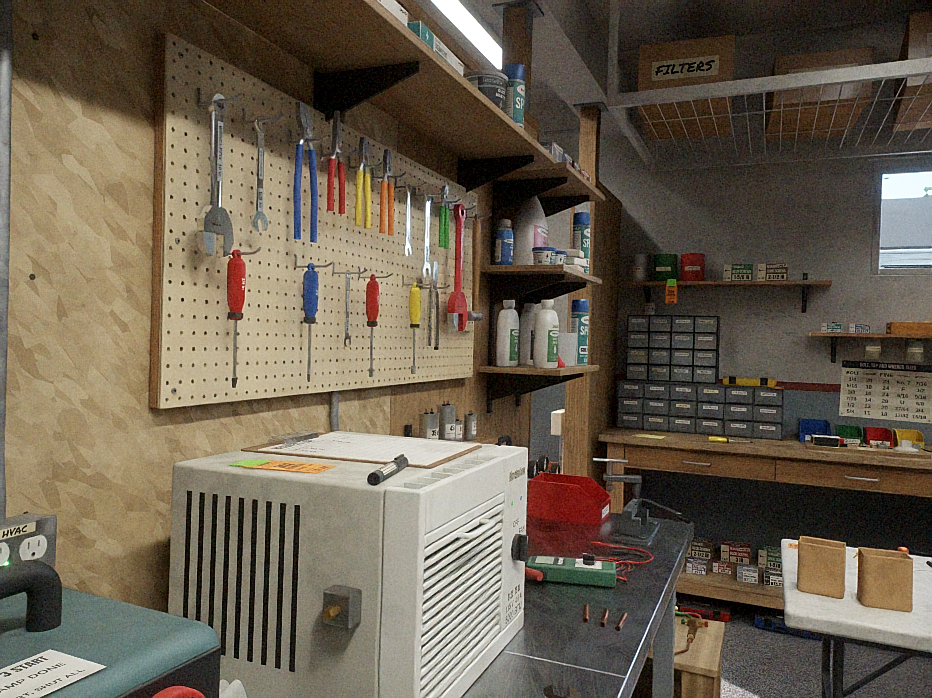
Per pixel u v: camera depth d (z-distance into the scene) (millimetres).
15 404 902
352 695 883
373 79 1405
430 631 894
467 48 3771
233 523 955
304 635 910
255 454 1080
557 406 4531
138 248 1066
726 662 3178
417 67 1368
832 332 3816
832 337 3928
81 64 974
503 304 2319
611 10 3007
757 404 3819
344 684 887
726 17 3350
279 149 1318
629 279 4196
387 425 1772
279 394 1337
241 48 1257
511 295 2362
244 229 1237
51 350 944
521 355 2487
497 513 1125
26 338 913
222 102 1122
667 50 3140
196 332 1141
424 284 1742
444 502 911
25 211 907
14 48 891
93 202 995
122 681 512
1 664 515
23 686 484
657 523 1907
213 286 1172
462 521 967
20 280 904
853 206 3903
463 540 975
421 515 851
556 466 2463
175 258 1097
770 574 3620
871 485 3354
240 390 1239
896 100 3306
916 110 3162
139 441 1078
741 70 3983
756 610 3809
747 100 4110
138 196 1064
